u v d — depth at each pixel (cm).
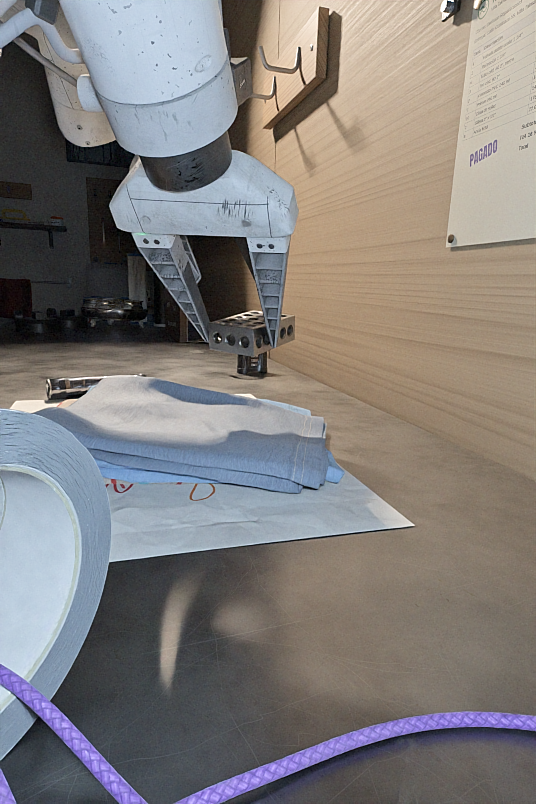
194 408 51.8
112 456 36.8
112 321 181.8
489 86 46.9
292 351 98.5
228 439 40.9
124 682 19.7
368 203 68.6
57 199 330.7
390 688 19.8
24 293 328.8
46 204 329.5
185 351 116.7
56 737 17.3
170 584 26.0
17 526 19.4
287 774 16.0
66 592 18.4
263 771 15.7
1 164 318.1
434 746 17.4
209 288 173.4
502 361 46.5
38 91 315.9
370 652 21.6
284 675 20.2
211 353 114.7
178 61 25.5
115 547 29.3
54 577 18.8
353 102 71.7
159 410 48.7
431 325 56.3
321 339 85.0
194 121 27.9
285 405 56.8
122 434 42.0
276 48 100.9
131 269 184.7
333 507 35.5
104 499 19.4
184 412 49.6
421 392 58.5
